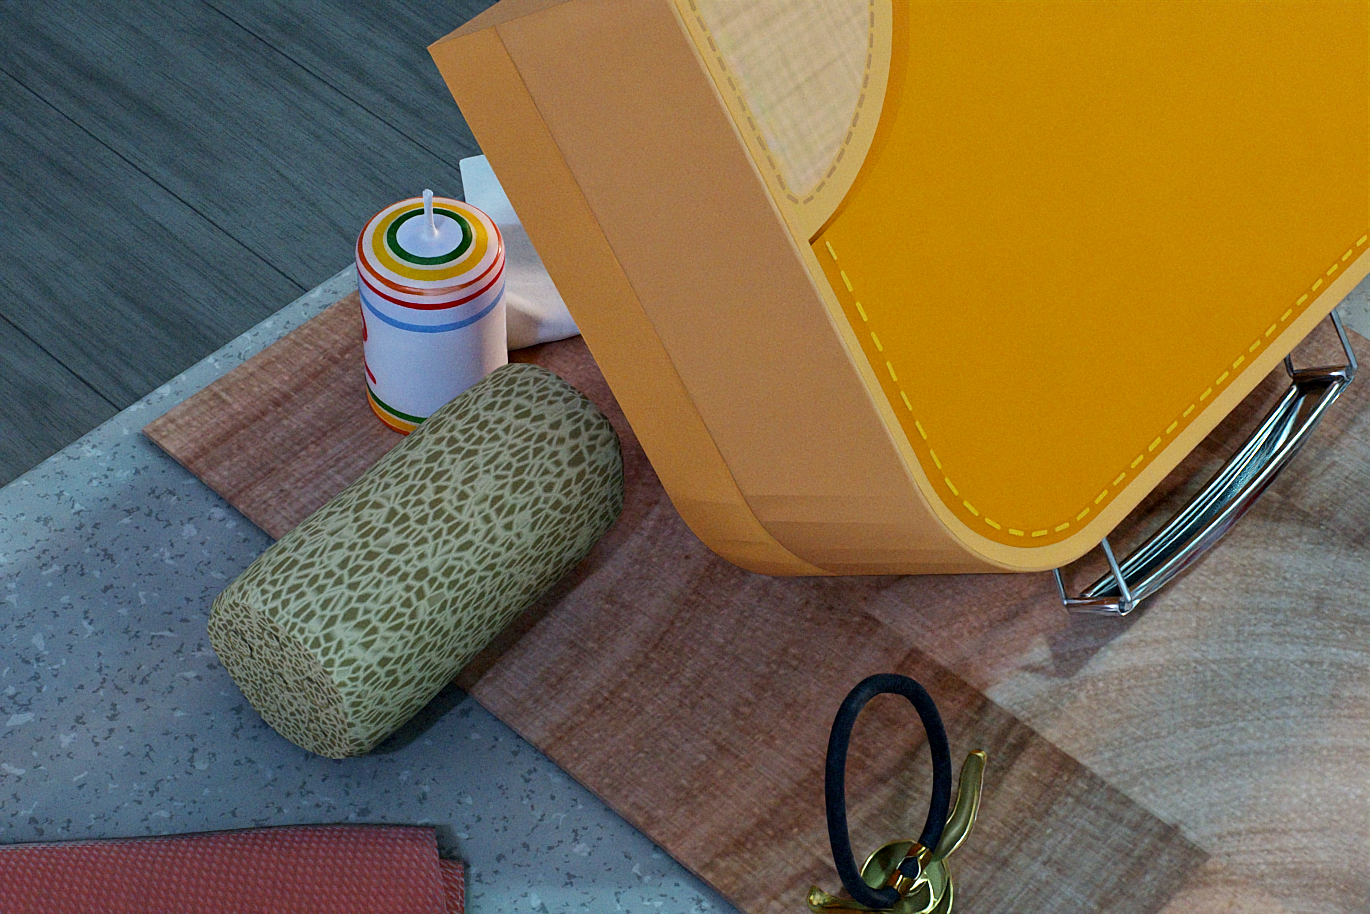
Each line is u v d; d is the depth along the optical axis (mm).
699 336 599
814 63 564
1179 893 612
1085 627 669
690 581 675
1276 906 610
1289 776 637
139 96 2252
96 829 618
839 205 566
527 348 734
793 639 663
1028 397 600
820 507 605
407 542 611
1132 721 648
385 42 2316
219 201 2158
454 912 598
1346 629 671
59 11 2334
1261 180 657
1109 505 615
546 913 606
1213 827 626
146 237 2124
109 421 714
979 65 596
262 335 739
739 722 643
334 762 635
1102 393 616
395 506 617
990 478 591
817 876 612
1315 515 699
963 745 641
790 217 557
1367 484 708
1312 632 670
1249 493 684
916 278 580
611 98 571
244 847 607
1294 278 663
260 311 2066
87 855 601
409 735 641
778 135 556
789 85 559
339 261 2111
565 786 632
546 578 645
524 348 734
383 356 690
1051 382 605
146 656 656
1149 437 625
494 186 783
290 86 2268
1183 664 661
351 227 2140
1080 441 610
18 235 2121
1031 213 604
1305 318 665
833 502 600
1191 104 641
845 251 567
